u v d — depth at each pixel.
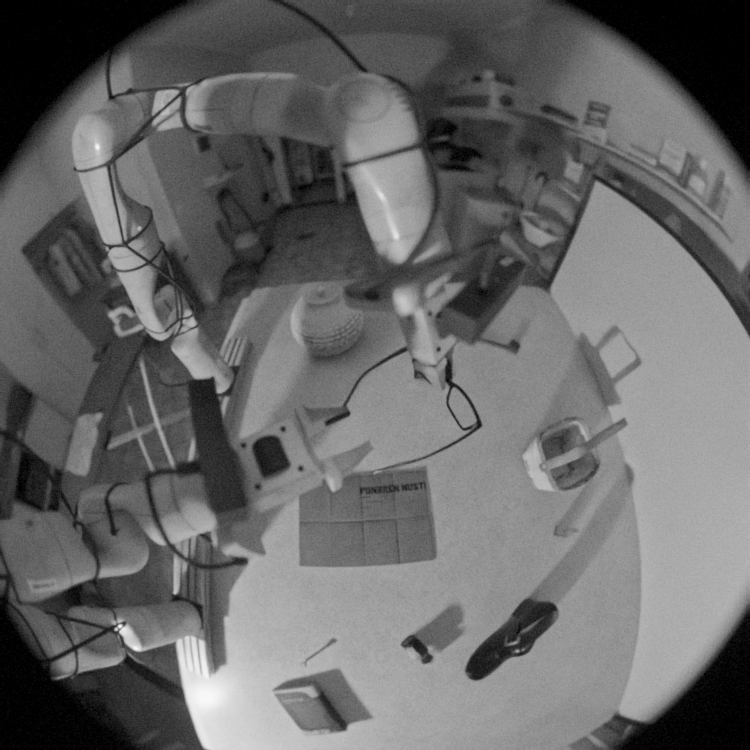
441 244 0.203
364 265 2.524
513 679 0.292
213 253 2.103
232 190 2.176
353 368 0.748
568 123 0.680
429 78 1.755
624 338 0.560
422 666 0.348
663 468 0.393
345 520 0.533
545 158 1.193
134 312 0.904
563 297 0.855
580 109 0.595
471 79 1.360
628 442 0.549
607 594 0.363
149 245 0.255
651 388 0.461
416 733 0.226
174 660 0.706
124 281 0.271
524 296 0.923
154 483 0.179
